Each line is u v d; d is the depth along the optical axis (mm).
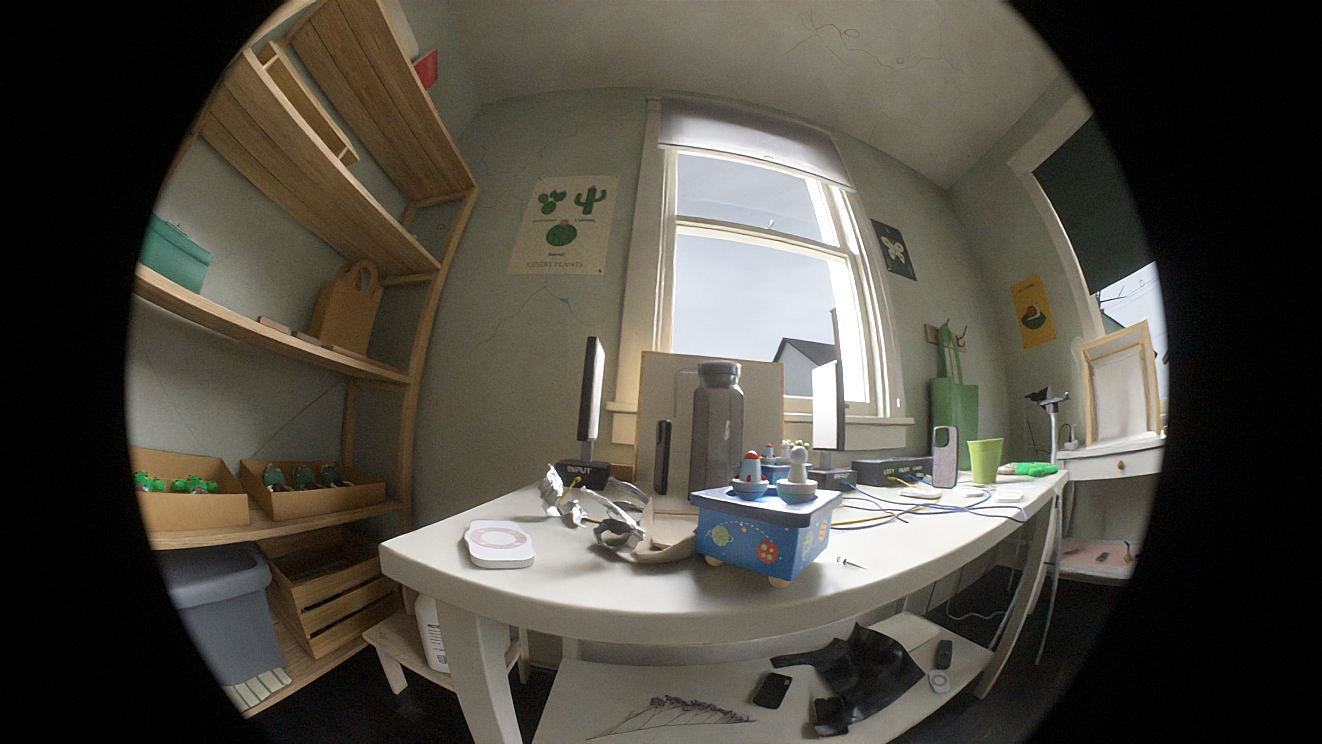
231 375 243
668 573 225
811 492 219
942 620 563
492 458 823
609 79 1144
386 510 622
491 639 195
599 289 931
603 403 864
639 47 923
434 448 819
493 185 1023
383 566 153
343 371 649
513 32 729
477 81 1003
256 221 230
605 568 227
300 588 242
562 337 898
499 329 899
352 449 761
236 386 264
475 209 996
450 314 906
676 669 597
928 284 1009
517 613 155
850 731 227
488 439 833
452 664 165
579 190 1013
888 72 645
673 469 701
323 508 400
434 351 880
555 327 904
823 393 700
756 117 1092
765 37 748
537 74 1055
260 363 362
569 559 236
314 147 216
